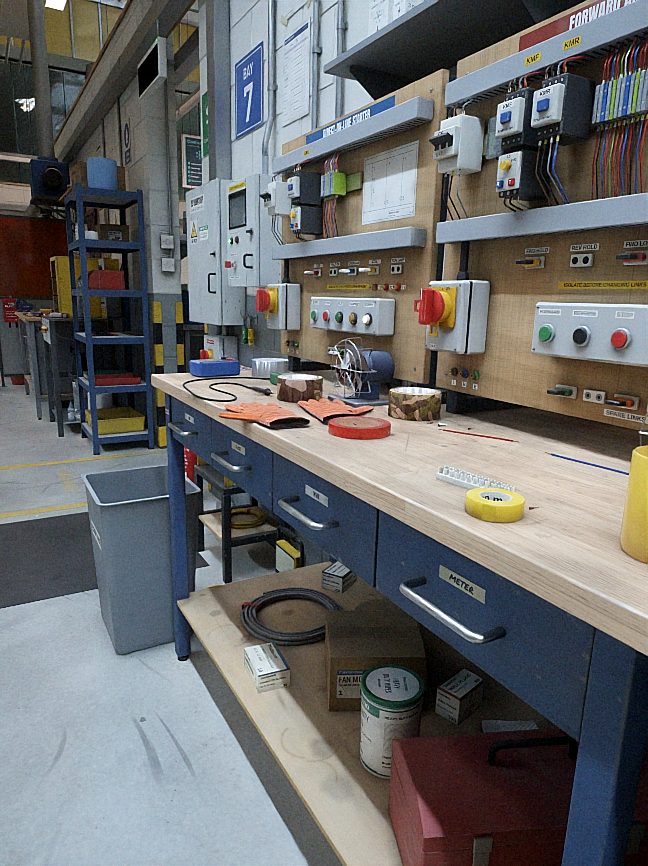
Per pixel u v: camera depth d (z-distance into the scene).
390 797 1.066
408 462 0.844
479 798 0.902
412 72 1.504
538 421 1.156
